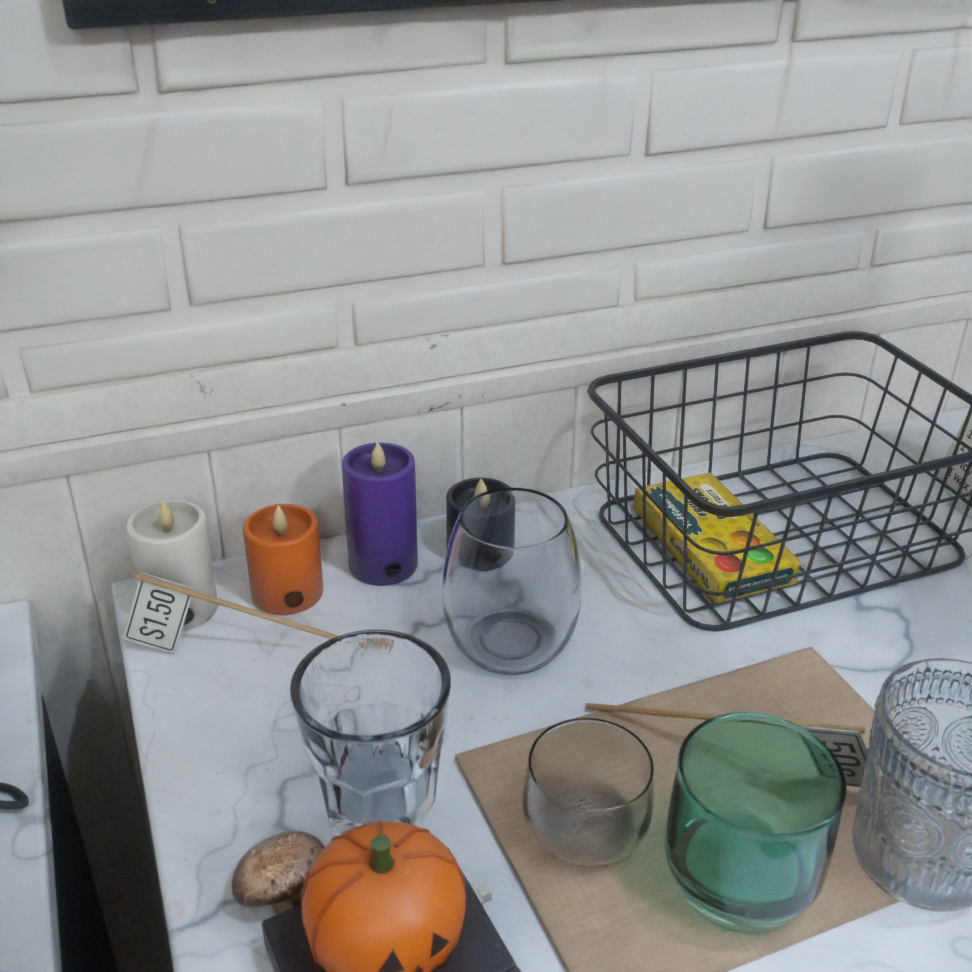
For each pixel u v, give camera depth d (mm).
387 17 677
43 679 830
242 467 798
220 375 753
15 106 633
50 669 827
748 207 841
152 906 992
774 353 923
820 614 781
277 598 764
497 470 881
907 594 801
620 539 845
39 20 613
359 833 522
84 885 863
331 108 697
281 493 821
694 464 943
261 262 727
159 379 740
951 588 807
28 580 783
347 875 501
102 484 766
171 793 641
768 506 700
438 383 820
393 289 775
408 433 834
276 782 649
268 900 553
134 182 673
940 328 975
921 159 875
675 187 809
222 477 797
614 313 841
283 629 761
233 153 685
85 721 863
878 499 902
